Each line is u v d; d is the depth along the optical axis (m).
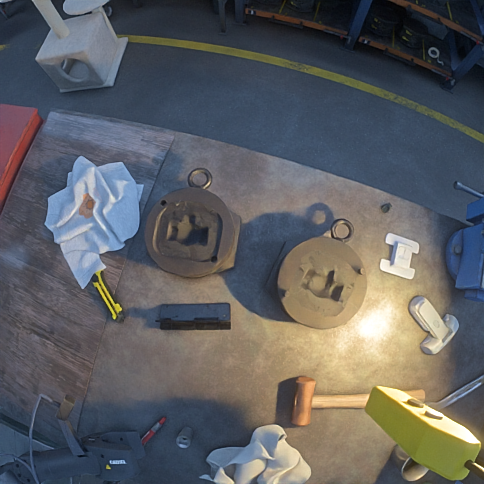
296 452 0.493
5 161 0.643
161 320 0.541
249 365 0.570
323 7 1.647
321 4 1.654
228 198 0.638
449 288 0.583
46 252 0.625
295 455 0.484
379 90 1.675
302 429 0.539
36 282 0.612
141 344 0.584
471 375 0.539
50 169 0.666
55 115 0.699
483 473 0.147
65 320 0.593
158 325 0.591
